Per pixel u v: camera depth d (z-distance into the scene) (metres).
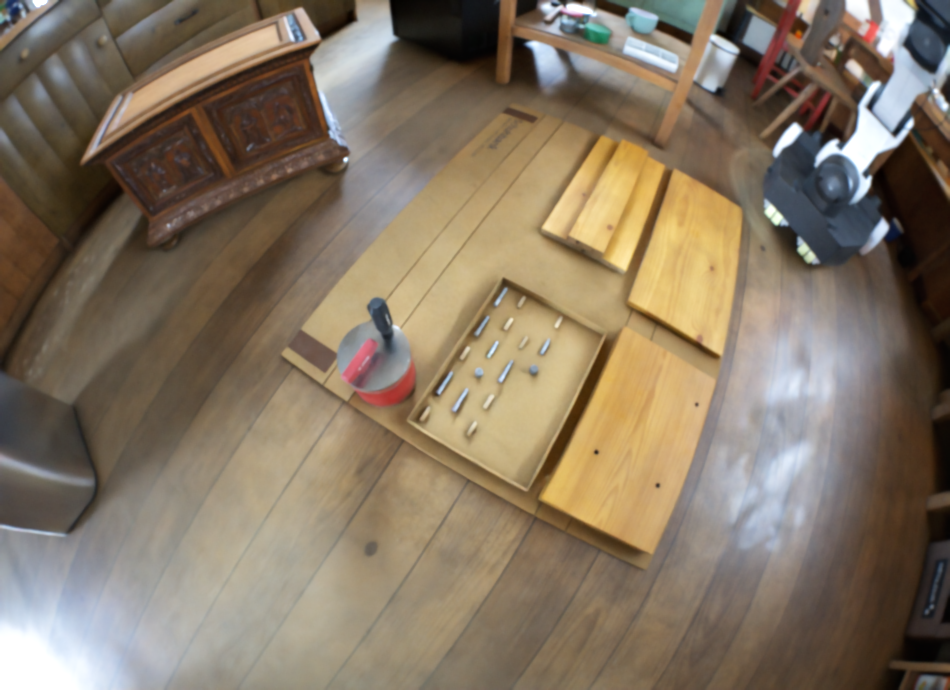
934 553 0.383
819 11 0.593
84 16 0.445
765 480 0.632
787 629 0.474
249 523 0.621
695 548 0.590
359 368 0.584
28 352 0.769
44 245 0.793
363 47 1.371
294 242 0.882
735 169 1.040
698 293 0.792
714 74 1.204
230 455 0.674
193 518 0.616
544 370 0.736
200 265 0.867
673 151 1.049
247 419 0.705
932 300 0.743
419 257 0.848
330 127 0.925
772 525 0.589
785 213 0.849
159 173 0.705
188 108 0.608
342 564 0.598
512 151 1.002
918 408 0.653
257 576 0.579
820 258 0.794
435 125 1.066
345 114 1.113
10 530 0.513
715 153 1.069
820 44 0.654
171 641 0.493
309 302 0.812
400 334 0.638
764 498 0.616
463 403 0.711
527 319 0.780
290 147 0.858
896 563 0.458
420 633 0.548
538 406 0.707
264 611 0.550
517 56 1.300
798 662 0.424
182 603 0.536
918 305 0.832
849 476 0.606
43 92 0.493
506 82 1.177
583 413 0.687
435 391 0.721
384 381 0.605
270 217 0.922
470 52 1.218
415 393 0.722
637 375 0.694
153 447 0.672
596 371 0.737
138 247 0.912
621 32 0.995
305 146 0.880
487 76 1.210
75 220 0.920
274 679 0.489
